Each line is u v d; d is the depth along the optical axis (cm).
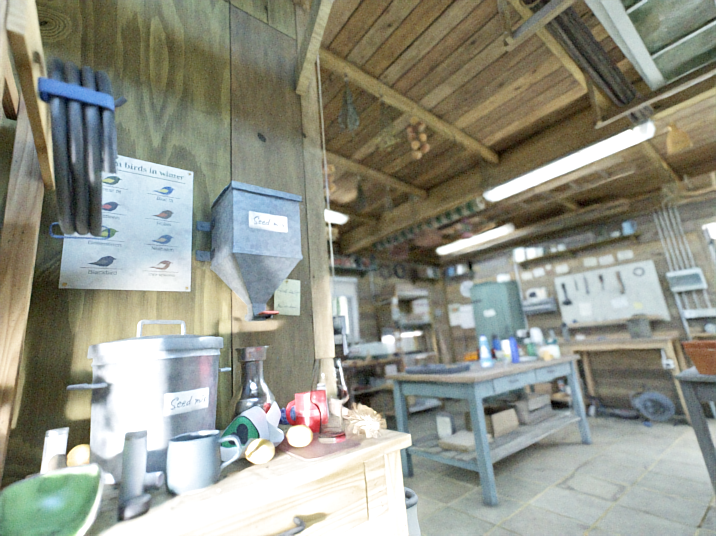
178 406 68.0
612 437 333.3
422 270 606.5
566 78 241.6
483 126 288.5
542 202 395.2
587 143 268.7
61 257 86.9
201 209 111.1
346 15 192.0
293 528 56.5
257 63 138.2
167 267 101.0
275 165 132.5
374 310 544.6
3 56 44.5
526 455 301.1
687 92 226.9
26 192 77.6
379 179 350.3
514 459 293.8
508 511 210.6
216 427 99.6
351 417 82.6
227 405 102.7
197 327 102.5
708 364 165.4
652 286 418.9
